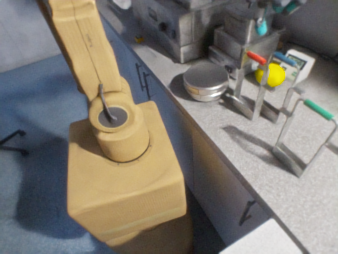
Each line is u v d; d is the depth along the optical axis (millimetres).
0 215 1503
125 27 1176
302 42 912
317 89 716
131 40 1069
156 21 934
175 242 1046
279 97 709
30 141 1939
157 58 936
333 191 492
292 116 481
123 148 614
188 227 1088
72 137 757
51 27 479
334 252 416
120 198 598
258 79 732
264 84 556
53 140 1920
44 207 1510
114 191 610
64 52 524
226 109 696
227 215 899
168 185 617
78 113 2123
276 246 432
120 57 1609
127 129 600
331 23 800
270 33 753
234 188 722
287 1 482
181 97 754
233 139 616
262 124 641
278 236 444
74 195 610
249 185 531
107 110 510
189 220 1111
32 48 2713
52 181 1643
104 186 623
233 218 848
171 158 664
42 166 1745
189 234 1067
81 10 406
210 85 670
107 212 626
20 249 1343
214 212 1055
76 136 758
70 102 2248
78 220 613
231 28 757
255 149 587
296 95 707
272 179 526
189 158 1060
